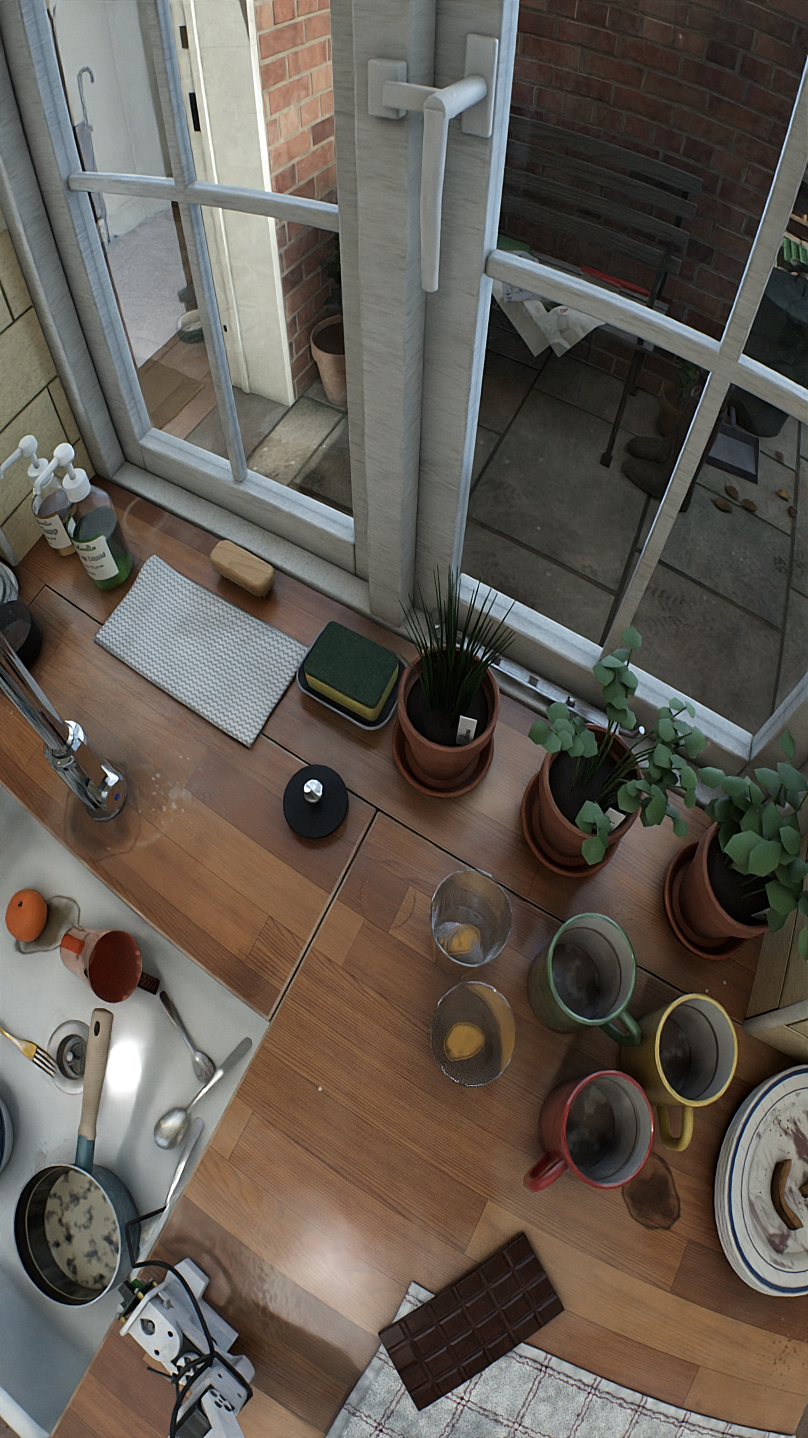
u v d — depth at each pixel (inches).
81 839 25.23
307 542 31.76
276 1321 17.29
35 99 18.84
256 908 24.12
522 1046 21.75
